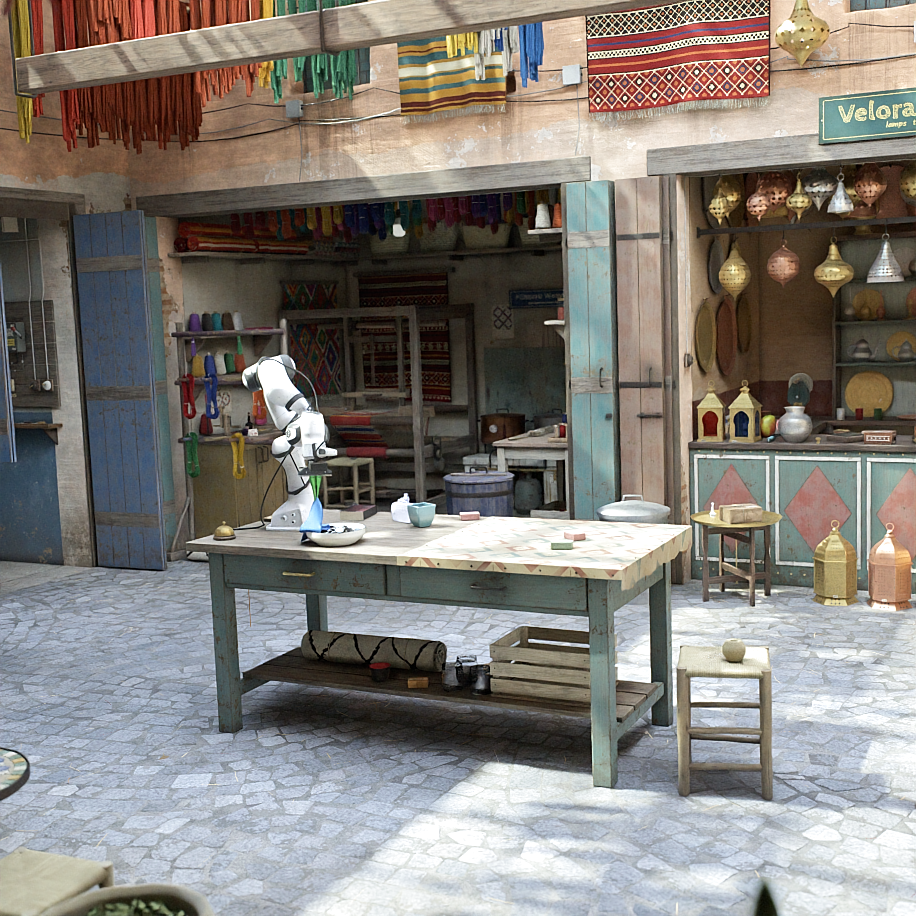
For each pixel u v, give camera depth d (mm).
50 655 6298
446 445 9981
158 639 6526
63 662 6160
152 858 3903
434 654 5059
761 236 8838
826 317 8711
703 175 7170
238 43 4258
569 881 3637
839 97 6579
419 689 4841
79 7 7179
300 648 5492
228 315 9215
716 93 6802
